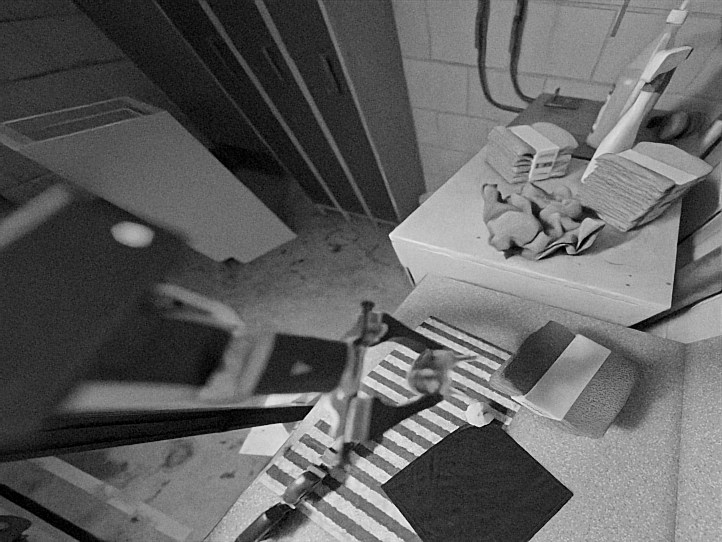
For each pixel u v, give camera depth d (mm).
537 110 908
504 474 362
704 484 328
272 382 130
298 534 322
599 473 367
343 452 153
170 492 1020
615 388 341
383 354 460
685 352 477
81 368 57
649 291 460
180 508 994
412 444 377
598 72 950
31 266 56
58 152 924
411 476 354
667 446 389
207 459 1086
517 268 484
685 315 562
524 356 357
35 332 53
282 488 344
